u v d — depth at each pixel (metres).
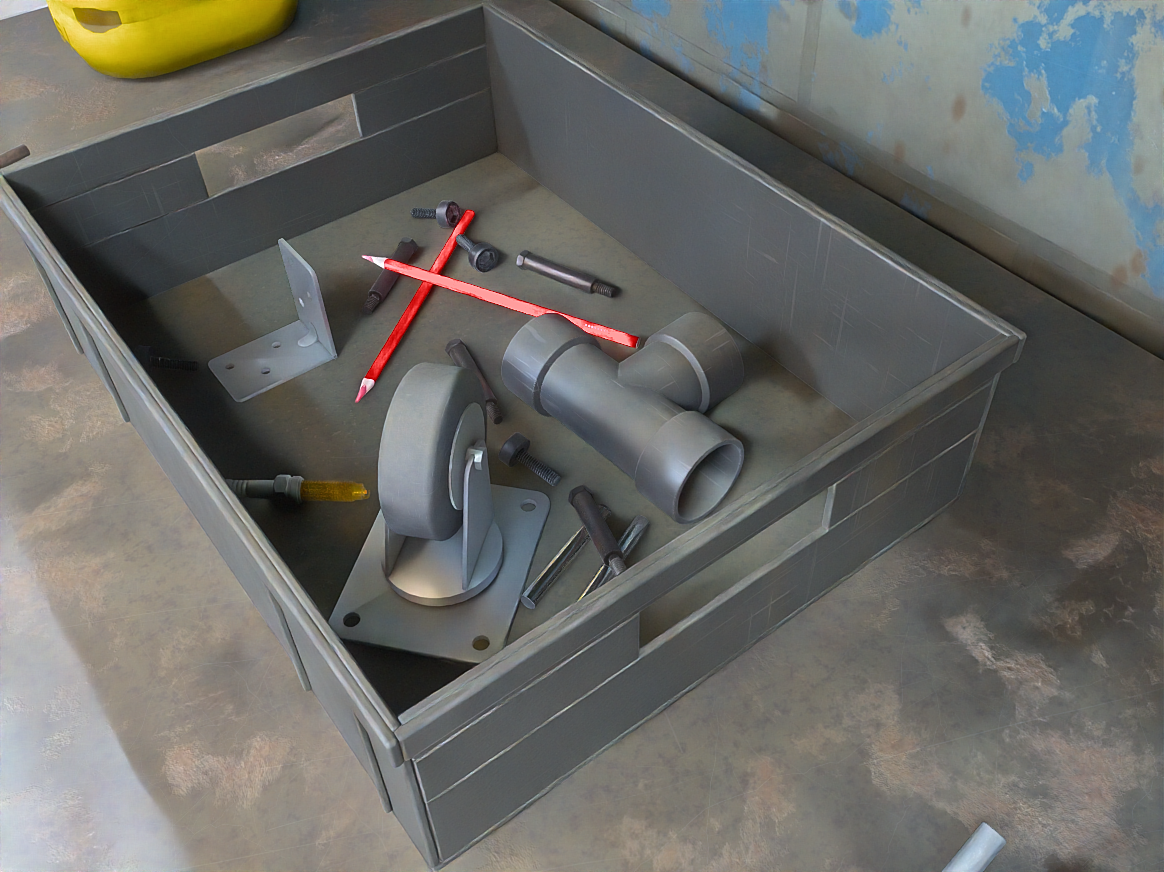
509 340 0.634
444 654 0.488
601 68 0.879
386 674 0.485
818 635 0.512
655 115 0.602
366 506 0.552
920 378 0.526
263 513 0.551
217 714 0.494
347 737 0.455
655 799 0.460
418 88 0.701
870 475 0.465
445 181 0.747
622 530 0.536
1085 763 0.466
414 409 0.455
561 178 0.714
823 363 0.581
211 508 0.476
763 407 0.591
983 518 0.556
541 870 0.442
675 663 0.454
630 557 0.525
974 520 0.556
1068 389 0.617
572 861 0.444
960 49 0.687
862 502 0.476
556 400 0.556
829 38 0.769
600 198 0.686
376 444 0.581
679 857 0.443
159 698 0.501
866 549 0.510
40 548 0.562
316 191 0.698
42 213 0.602
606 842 0.448
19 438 0.616
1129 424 0.597
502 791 0.424
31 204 0.596
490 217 0.717
